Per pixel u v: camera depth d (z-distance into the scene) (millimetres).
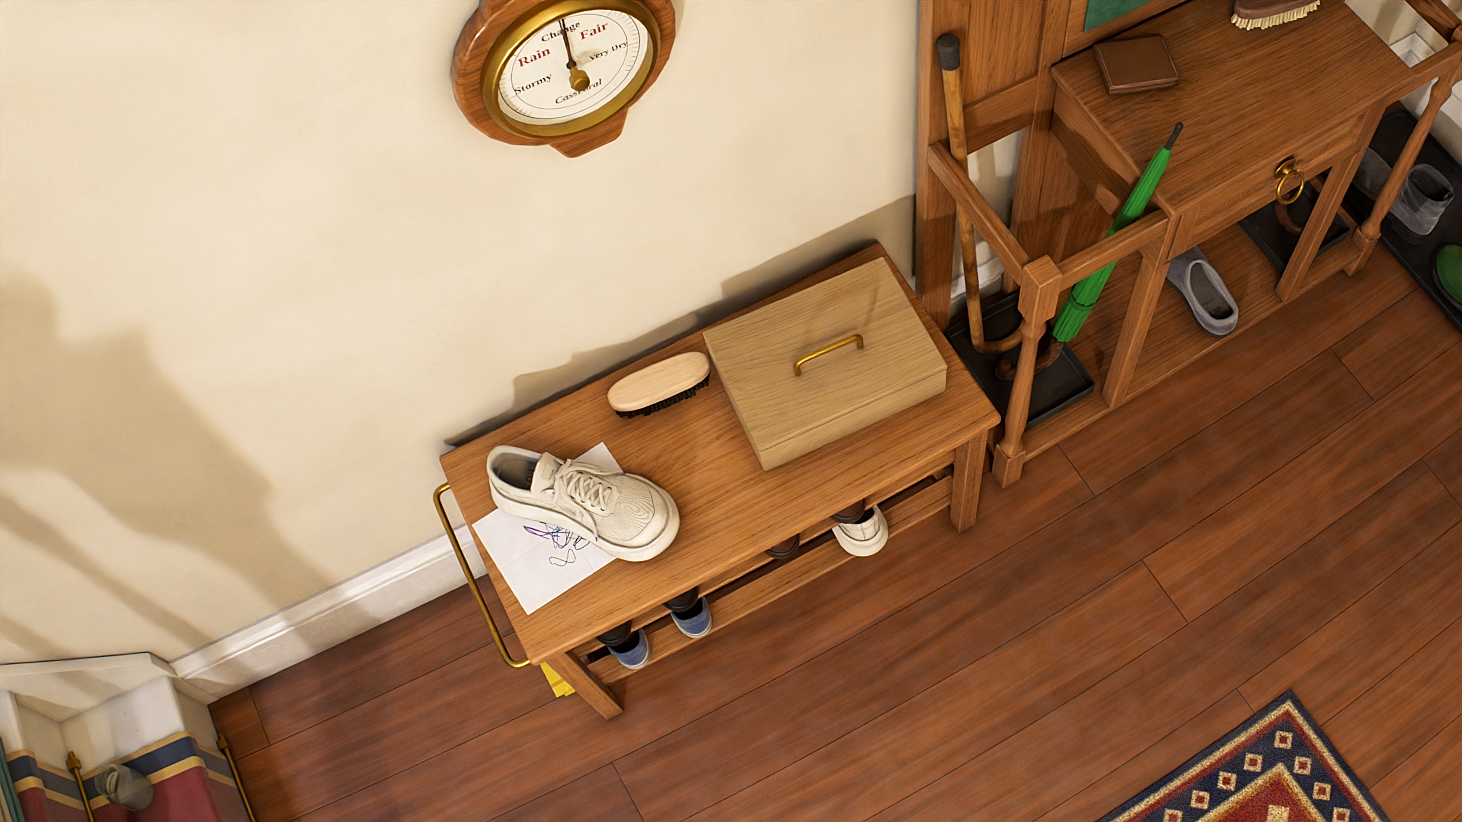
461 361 1739
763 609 2199
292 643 1999
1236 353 2543
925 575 2251
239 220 1310
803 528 1804
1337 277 2656
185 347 1390
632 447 1855
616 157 1618
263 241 1354
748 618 2187
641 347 1980
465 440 1889
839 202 1995
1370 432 2441
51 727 1706
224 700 1996
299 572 1890
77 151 1107
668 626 2098
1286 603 2229
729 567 1763
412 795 1937
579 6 1325
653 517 1722
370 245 1466
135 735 1757
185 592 1743
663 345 2012
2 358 1211
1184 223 1873
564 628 1681
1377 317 2599
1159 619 2210
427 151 1415
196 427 1500
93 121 1098
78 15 1010
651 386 1870
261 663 1990
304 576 1907
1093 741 2072
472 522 1766
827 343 1879
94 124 1101
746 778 2010
